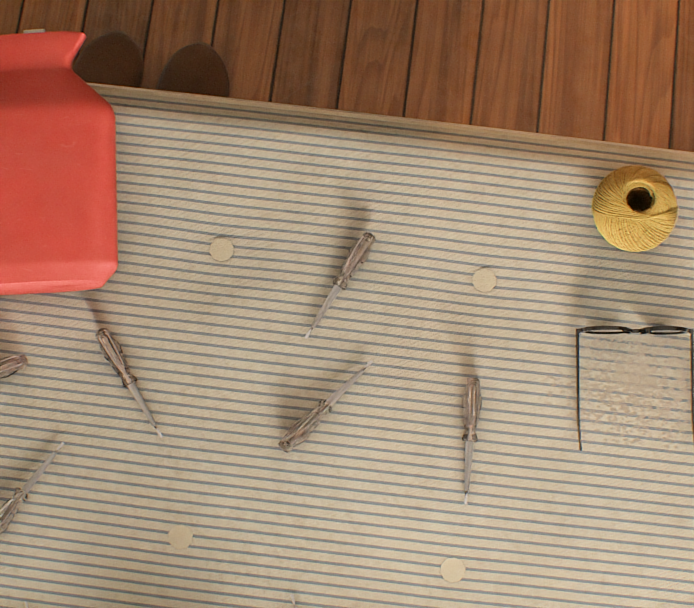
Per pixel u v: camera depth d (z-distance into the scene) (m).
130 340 2.246
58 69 2.298
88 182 2.246
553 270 2.270
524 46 2.949
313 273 2.267
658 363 2.234
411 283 2.266
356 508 2.191
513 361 2.237
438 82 2.932
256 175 2.303
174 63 2.890
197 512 2.192
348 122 2.330
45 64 2.300
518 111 2.918
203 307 2.257
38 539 2.179
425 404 2.222
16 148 2.254
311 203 2.293
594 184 2.298
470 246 2.280
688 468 2.202
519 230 2.283
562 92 2.927
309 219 2.287
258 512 2.189
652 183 2.215
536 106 2.921
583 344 2.243
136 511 2.190
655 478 2.199
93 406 2.223
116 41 2.904
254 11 2.965
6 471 2.201
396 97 2.925
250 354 2.240
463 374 2.233
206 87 2.869
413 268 2.271
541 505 2.191
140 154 2.311
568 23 2.959
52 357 2.241
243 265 2.275
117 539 2.180
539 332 2.247
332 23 2.960
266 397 2.227
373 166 2.306
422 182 2.298
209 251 2.282
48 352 2.242
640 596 2.159
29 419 2.219
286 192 2.298
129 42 2.911
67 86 2.285
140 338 2.246
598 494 2.193
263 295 2.260
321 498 2.194
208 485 2.198
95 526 2.184
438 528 2.186
